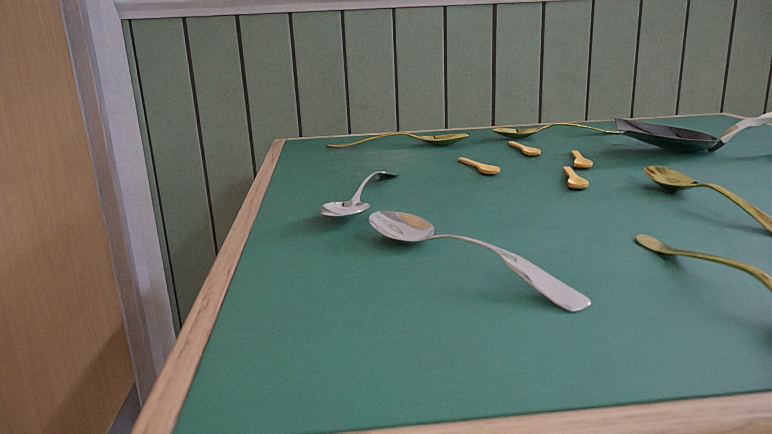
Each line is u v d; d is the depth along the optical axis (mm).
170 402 283
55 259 882
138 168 1134
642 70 1211
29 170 826
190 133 1167
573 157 734
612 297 367
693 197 556
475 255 442
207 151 1181
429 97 1188
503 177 656
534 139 852
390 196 603
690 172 642
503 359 306
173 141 1168
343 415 267
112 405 1052
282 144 903
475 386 284
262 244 485
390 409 270
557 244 456
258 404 278
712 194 562
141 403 1187
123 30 1099
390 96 1181
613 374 289
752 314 339
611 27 1179
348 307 370
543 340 322
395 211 554
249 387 292
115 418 1059
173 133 1164
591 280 392
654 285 381
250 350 325
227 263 450
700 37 1201
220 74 1139
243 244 489
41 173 858
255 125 1174
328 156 802
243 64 1138
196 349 330
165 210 1209
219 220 1226
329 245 476
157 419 271
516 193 594
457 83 1186
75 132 979
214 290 404
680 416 257
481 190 610
